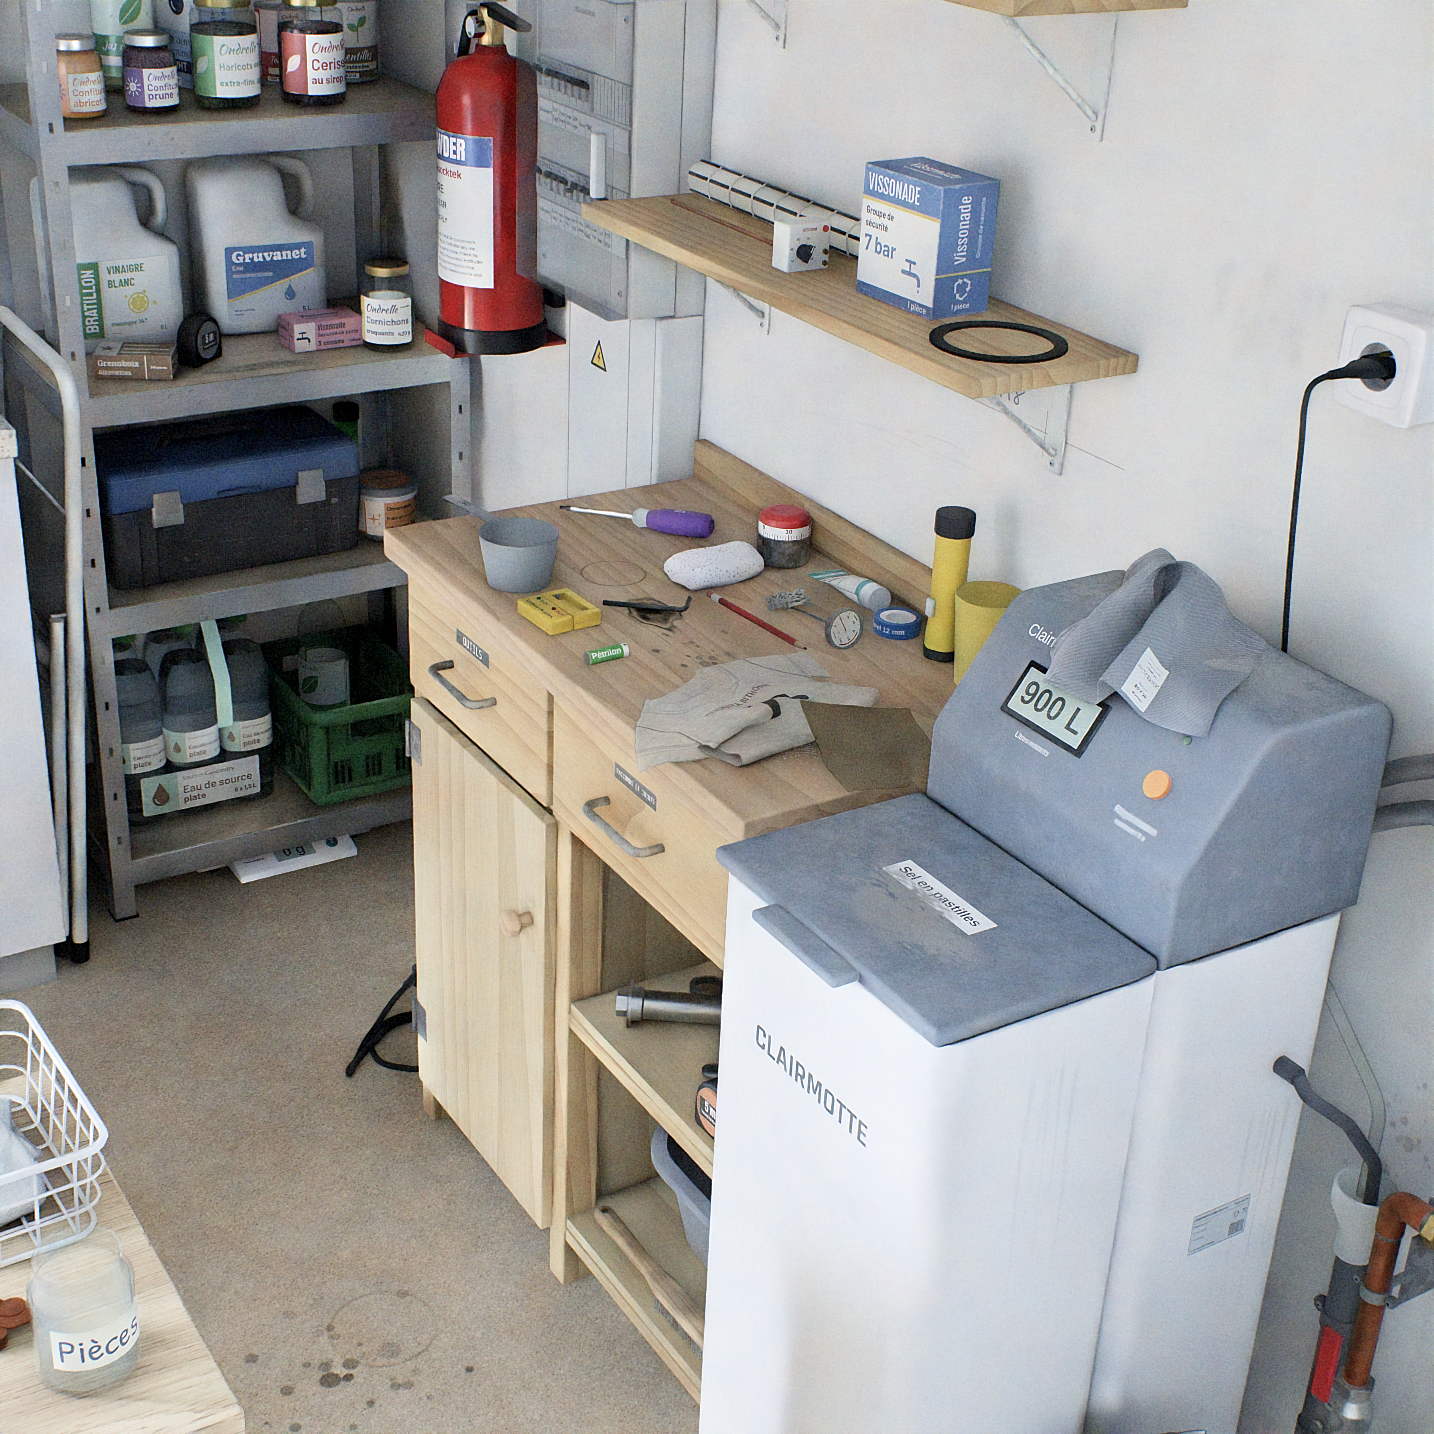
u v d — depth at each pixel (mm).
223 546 3195
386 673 3623
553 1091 2495
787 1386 1918
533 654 2231
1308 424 1846
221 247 3160
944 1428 1795
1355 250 1764
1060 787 1777
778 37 2394
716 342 2651
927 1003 1619
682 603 2359
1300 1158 2044
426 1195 2741
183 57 3057
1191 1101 1795
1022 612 1877
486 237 2836
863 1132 1711
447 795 2551
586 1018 2389
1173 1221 1854
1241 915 1725
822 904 1742
